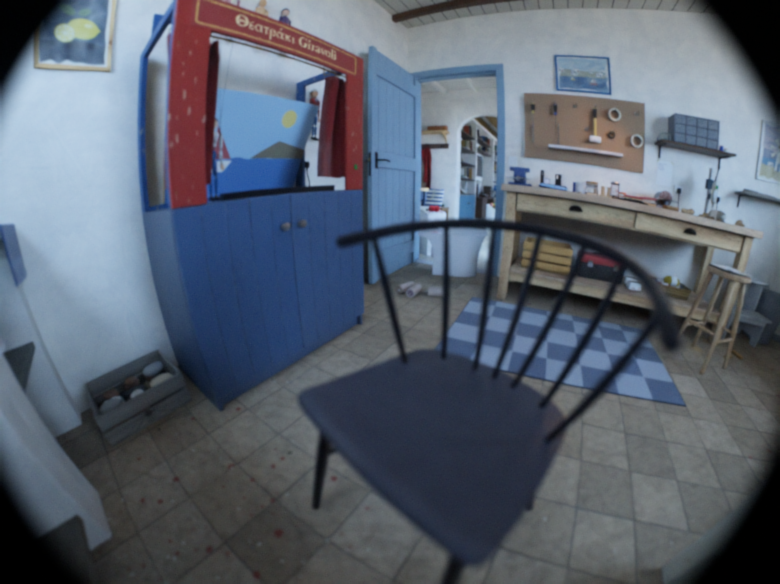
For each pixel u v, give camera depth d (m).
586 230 2.114
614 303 2.027
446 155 4.845
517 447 0.382
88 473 0.548
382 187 2.340
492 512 0.275
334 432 0.424
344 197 1.395
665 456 0.634
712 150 1.157
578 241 0.469
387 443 0.403
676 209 1.244
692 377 0.986
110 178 0.808
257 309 1.079
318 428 0.446
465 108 4.360
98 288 0.850
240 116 1.062
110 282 0.897
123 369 0.943
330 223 1.350
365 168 2.302
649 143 1.559
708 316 1.128
